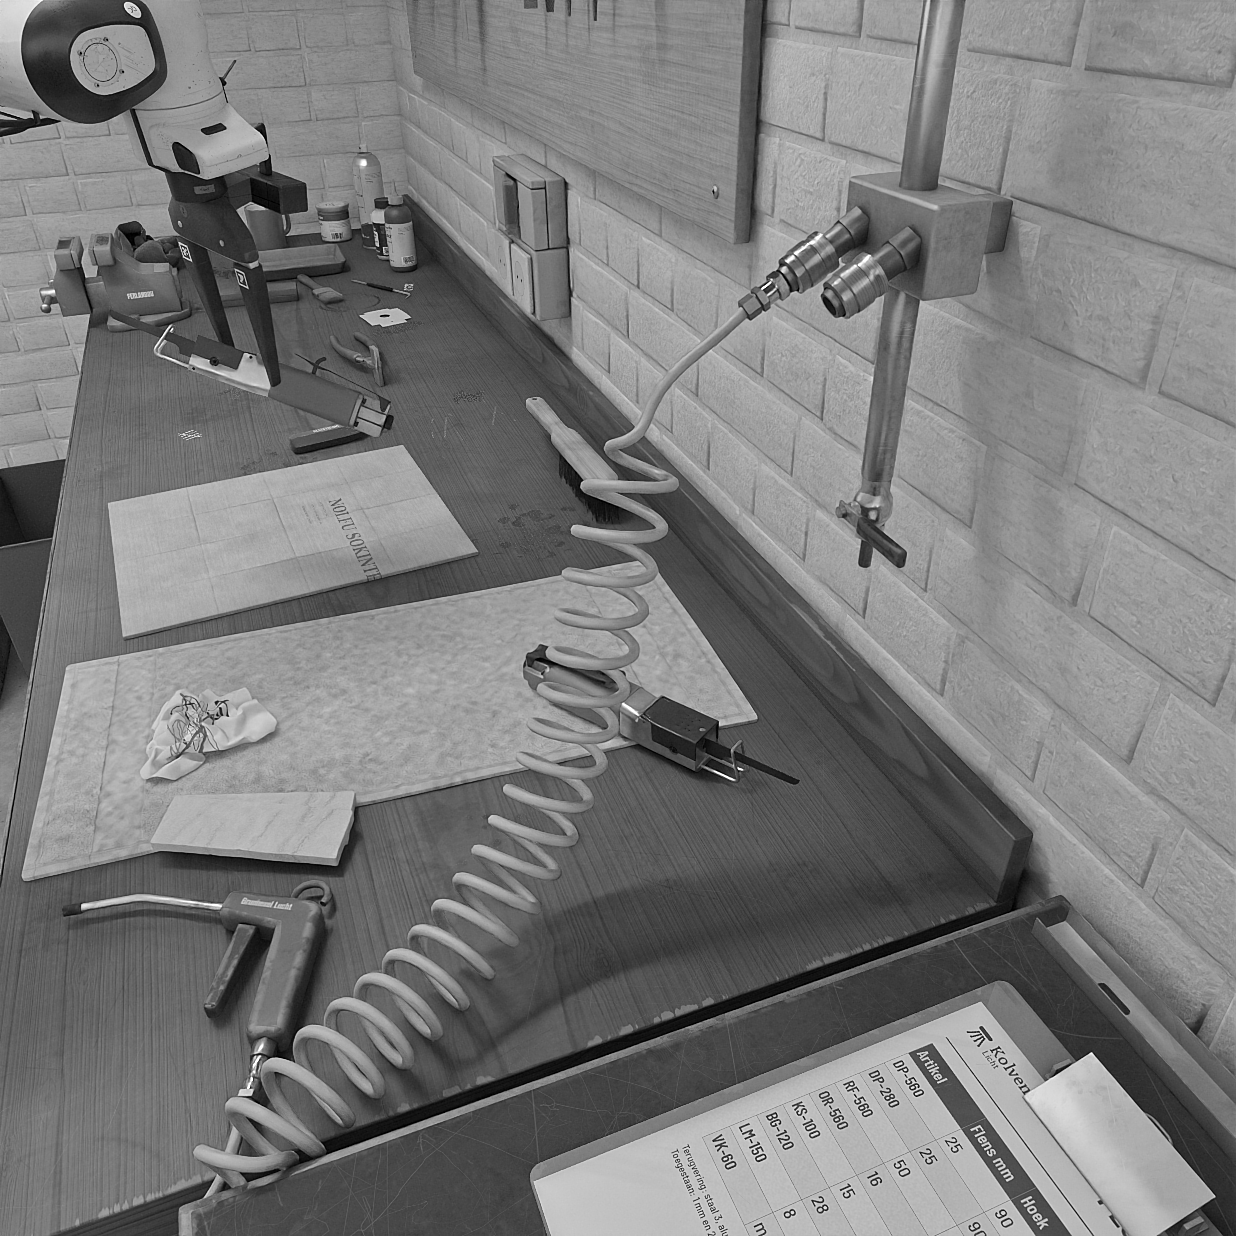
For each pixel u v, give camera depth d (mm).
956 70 665
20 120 787
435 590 1153
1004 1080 599
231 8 2259
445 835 841
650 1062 616
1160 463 576
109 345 1861
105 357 1809
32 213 2330
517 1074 667
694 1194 549
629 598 709
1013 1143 569
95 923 773
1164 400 569
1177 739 607
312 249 2310
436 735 940
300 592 1146
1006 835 741
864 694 893
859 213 643
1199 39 500
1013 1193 546
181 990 722
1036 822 749
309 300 2067
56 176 2308
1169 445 568
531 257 1483
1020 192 633
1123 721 646
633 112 1105
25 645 2359
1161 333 561
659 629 1075
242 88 2344
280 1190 558
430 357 1780
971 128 661
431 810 866
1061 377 635
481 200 1906
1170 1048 617
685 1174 557
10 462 2592
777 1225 535
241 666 1034
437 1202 551
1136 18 531
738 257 999
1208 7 492
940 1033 625
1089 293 598
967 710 802
